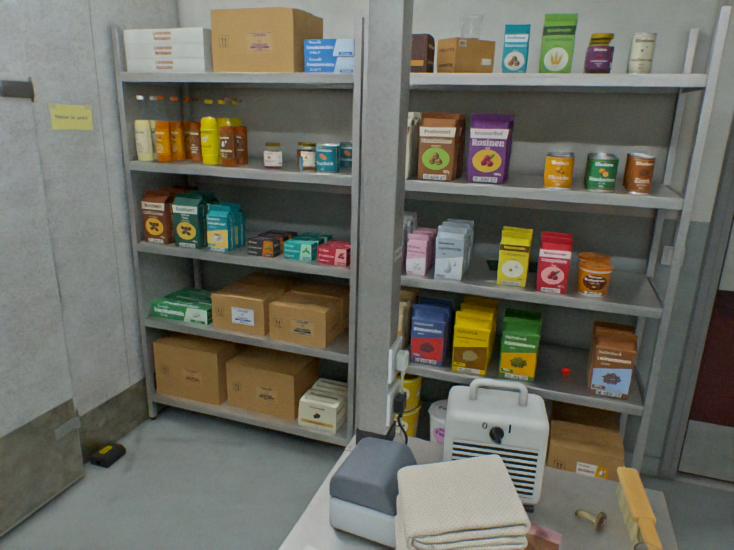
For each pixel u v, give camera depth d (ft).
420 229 7.962
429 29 8.067
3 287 6.636
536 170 8.081
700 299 7.775
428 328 7.677
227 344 9.430
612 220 7.912
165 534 7.198
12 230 6.658
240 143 8.230
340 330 8.826
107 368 8.784
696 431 8.465
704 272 7.668
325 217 9.432
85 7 7.582
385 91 3.484
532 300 6.955
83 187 7.915
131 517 7.479
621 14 7.218
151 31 7.868
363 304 3.936
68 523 7.340
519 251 7.025
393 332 4.012
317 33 7.823
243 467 8.592
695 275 7.736
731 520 7.743
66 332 7.939
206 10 9.169
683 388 8.169
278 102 9.168
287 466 8.647
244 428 9.646
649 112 7.404
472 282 7.284
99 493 7.925
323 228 9.500
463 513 2.480
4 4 6.234
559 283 6.866
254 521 7.470
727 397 8.189
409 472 2.854
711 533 7.487
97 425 8.710
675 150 7.310
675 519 7.732
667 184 7.447
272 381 8.901
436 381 9.541
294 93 9.031
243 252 8.488
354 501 3.294
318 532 3.406
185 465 8.601
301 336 8.352
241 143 8.235
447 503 2.572
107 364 8.774
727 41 6.915
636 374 7.764
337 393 8.955
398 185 3.670
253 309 8.597
